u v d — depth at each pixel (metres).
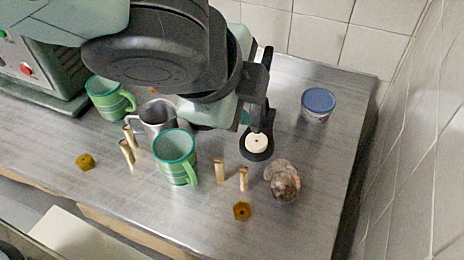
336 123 0.848
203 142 0.817
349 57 0.904
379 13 0.784
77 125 0.865
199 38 0.174
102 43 0.156
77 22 0.141
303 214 0.685
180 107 0.290
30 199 1.437
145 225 0.677
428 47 0.604
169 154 0.751
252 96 0.284
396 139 0.627
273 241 0.649
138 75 0.188
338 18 0.835
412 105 0.583
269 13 0.907
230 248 0.642
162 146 0.717
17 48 0.762
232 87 0.272
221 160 0.688
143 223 0.680
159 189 0.732
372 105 0.990
